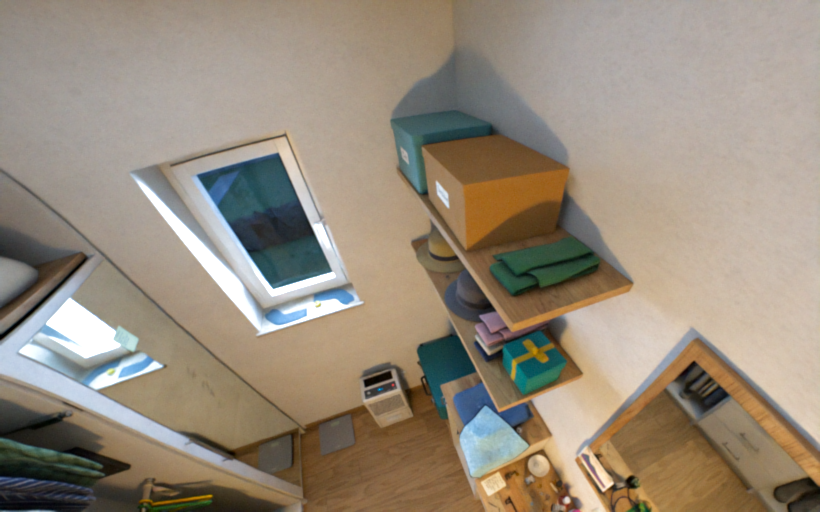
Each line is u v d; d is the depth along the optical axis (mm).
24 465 594
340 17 744
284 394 1923
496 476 1320
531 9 536
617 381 716
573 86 527
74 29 577
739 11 261
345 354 1866
